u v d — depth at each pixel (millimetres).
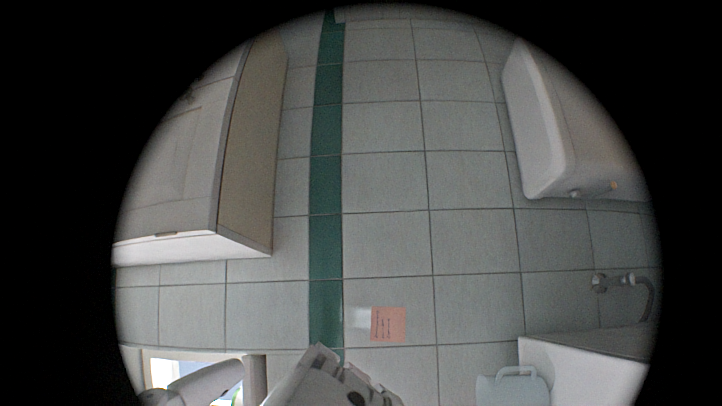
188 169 344
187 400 68
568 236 541
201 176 342
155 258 477
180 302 534
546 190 471
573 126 401
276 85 540
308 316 530
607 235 541
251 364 499
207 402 75
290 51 610
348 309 529
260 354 538
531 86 441
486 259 537
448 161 563
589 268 532
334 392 60
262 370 537
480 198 552
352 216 551
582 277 530
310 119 580
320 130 576
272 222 544
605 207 548
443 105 581
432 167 562
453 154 565
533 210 549
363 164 565
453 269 536
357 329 524
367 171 563
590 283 529
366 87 589
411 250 541
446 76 591
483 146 567
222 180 363
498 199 552
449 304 528
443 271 535
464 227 546
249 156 441
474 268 535
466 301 528
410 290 532
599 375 268
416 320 525
